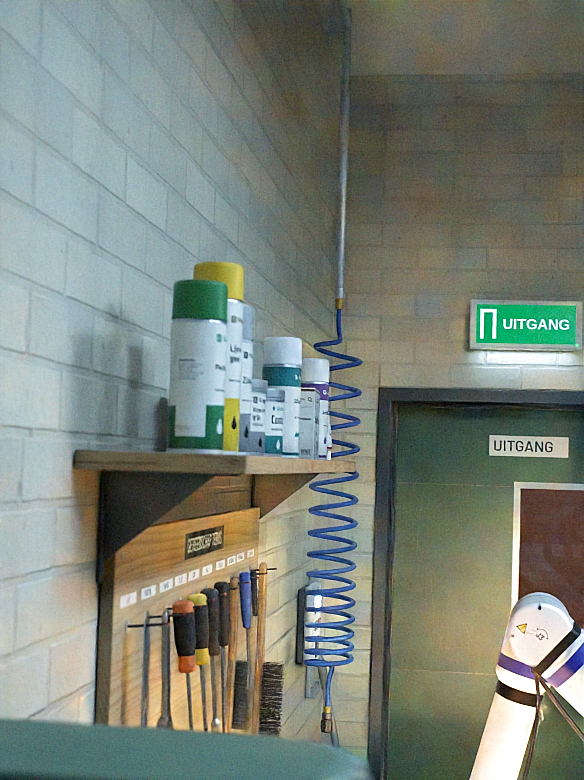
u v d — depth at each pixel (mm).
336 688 3919
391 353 3959
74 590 1448
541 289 3904
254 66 2511
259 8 2551
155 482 1533
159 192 1790
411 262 3968
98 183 1503
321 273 3661
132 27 1633
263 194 2650
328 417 2569
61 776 681
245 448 1664
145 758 724
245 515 2416
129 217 1639
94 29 1474
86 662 1500
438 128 3982
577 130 3918
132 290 1662
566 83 3932
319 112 3531
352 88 4029
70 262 1407
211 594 1956
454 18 3490
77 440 1446
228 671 2156
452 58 3832
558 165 3920
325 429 2477
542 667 2290
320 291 3648
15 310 1243
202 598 1870
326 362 2483
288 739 786
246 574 2268
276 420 1931
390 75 4014
